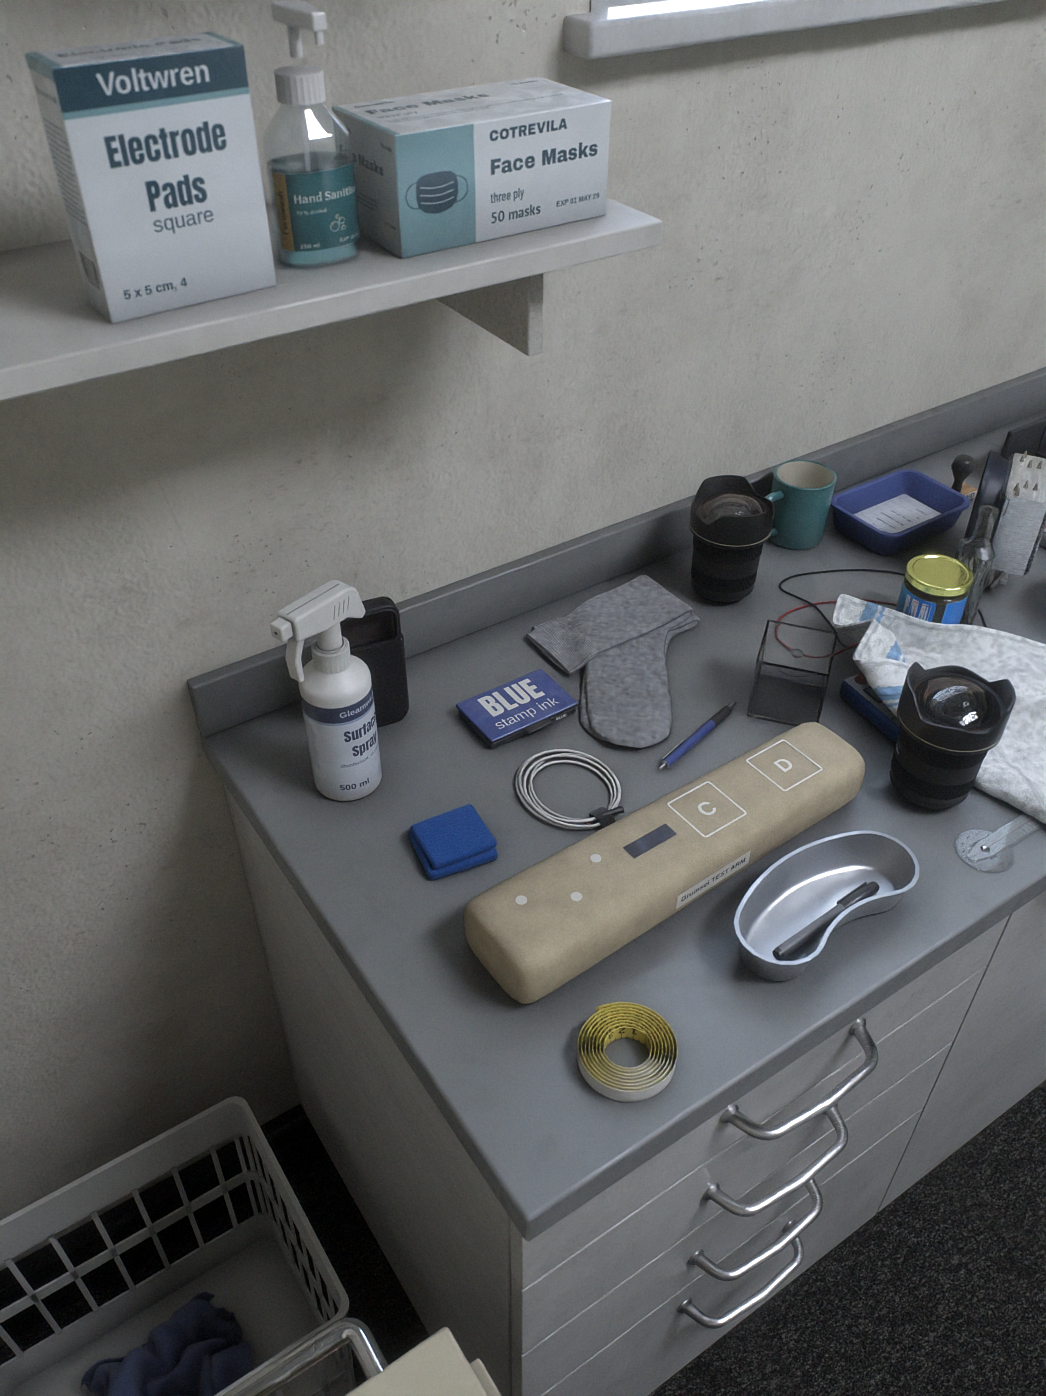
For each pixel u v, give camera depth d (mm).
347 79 917
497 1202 890
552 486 1297
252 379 1014
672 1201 1029
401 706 1194
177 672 1144
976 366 1645
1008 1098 1639
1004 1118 1836
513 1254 914
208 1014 1469
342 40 898
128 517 1020
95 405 947
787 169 1234
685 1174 1008
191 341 738
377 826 1091
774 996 944
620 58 1045
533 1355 1047
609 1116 860
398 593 1253
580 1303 1041
